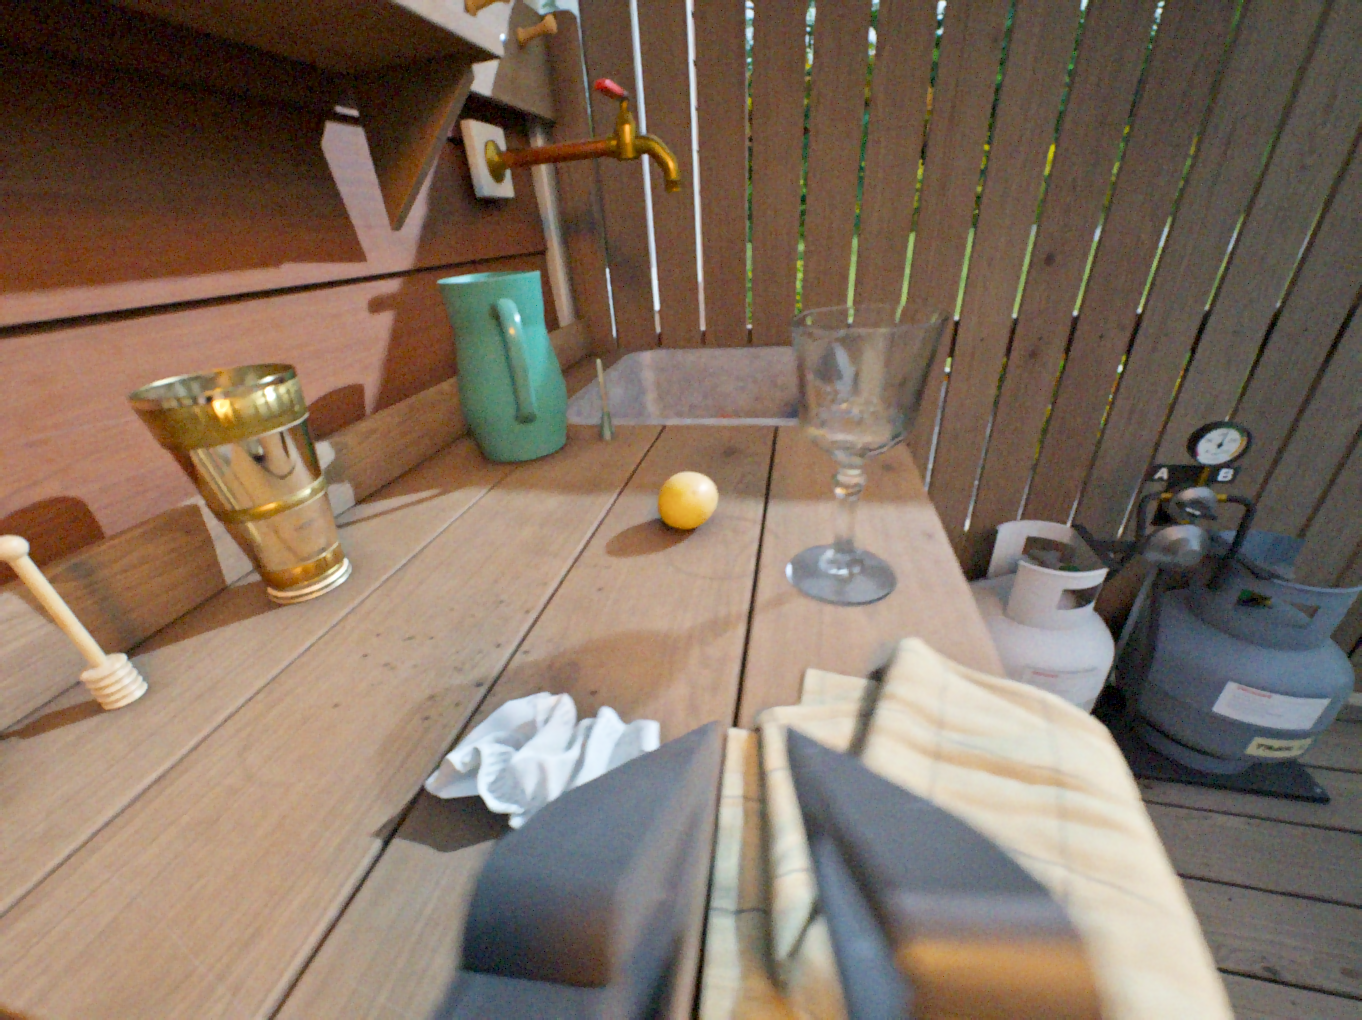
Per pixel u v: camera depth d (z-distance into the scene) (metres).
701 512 0.416
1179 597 1.082
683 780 0.093
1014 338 1.028
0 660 0.296
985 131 0.894
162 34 0.397
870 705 0.262
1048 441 1.102
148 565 0.362
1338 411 0.963
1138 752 1.131
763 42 0.906
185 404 0.303
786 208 1.014
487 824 0.230
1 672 0.297
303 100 0.508
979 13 0.829
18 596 0.302
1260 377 0.966
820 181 0.981
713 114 0.970
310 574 0.386
